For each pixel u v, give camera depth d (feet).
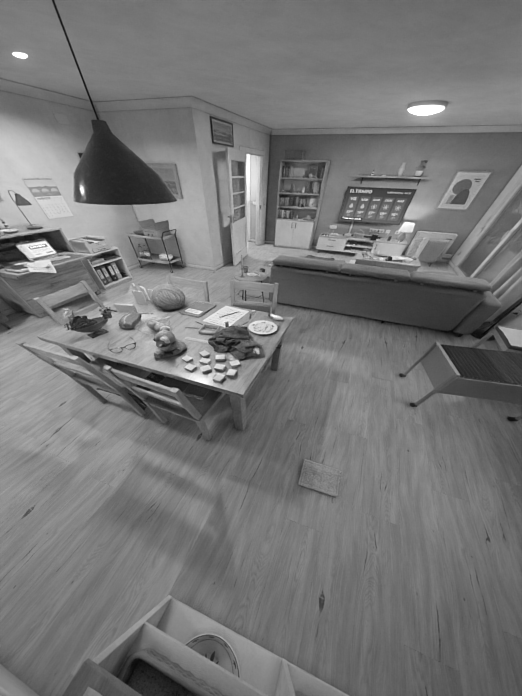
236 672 2.574
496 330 7.014
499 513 4.235
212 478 4.600
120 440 5.195
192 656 2.199
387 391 6.568
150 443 5.155
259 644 2.996
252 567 3.578
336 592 3.386
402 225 15.257
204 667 2.152
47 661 2.856
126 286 11.973
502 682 2.813
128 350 4.427
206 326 5.149
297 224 17.175
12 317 9.275
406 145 12.949
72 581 3.411
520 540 3.925
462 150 12.424
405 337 8.793
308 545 3.806
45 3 3.780
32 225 8.979
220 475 4.649
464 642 3.049
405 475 4.734
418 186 14.084
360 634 3.081
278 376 6.947
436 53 4.951
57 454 4.909
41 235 9.354
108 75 6.653
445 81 6.377
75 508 4.141
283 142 14.562
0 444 5.055
